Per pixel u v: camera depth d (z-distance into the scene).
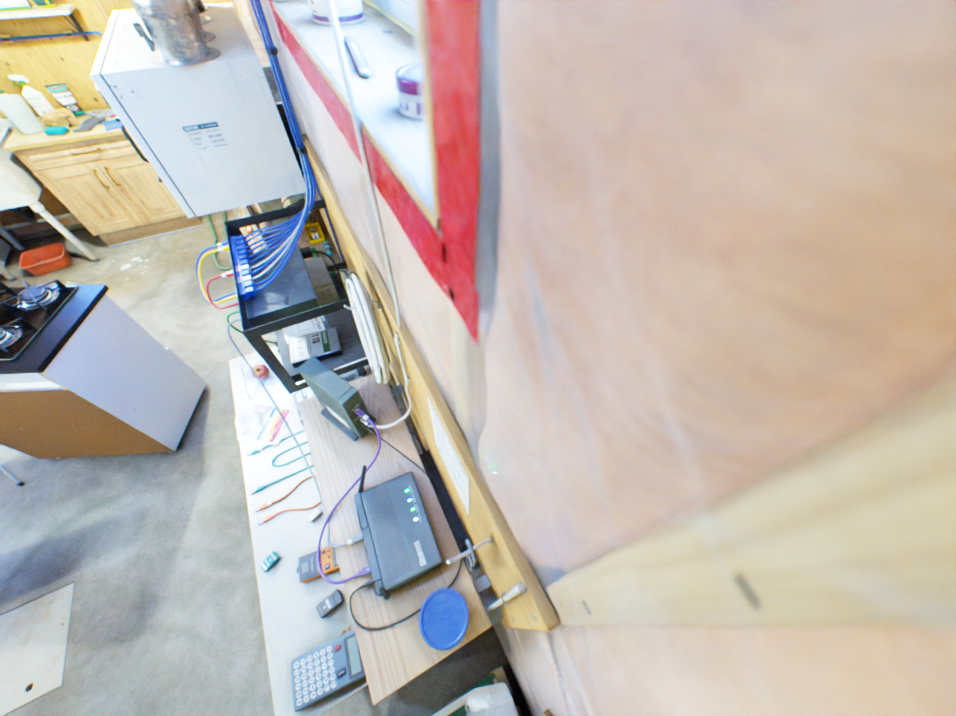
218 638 1.558
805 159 0.077
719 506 0.136
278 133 1.273
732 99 0.082
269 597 1.033
